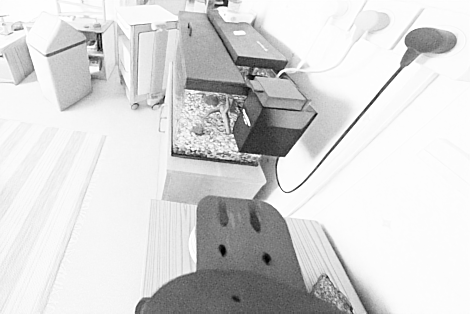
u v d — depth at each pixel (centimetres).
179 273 33.0
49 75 139.6
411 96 28.1
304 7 55.6
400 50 28.7
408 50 25.7
